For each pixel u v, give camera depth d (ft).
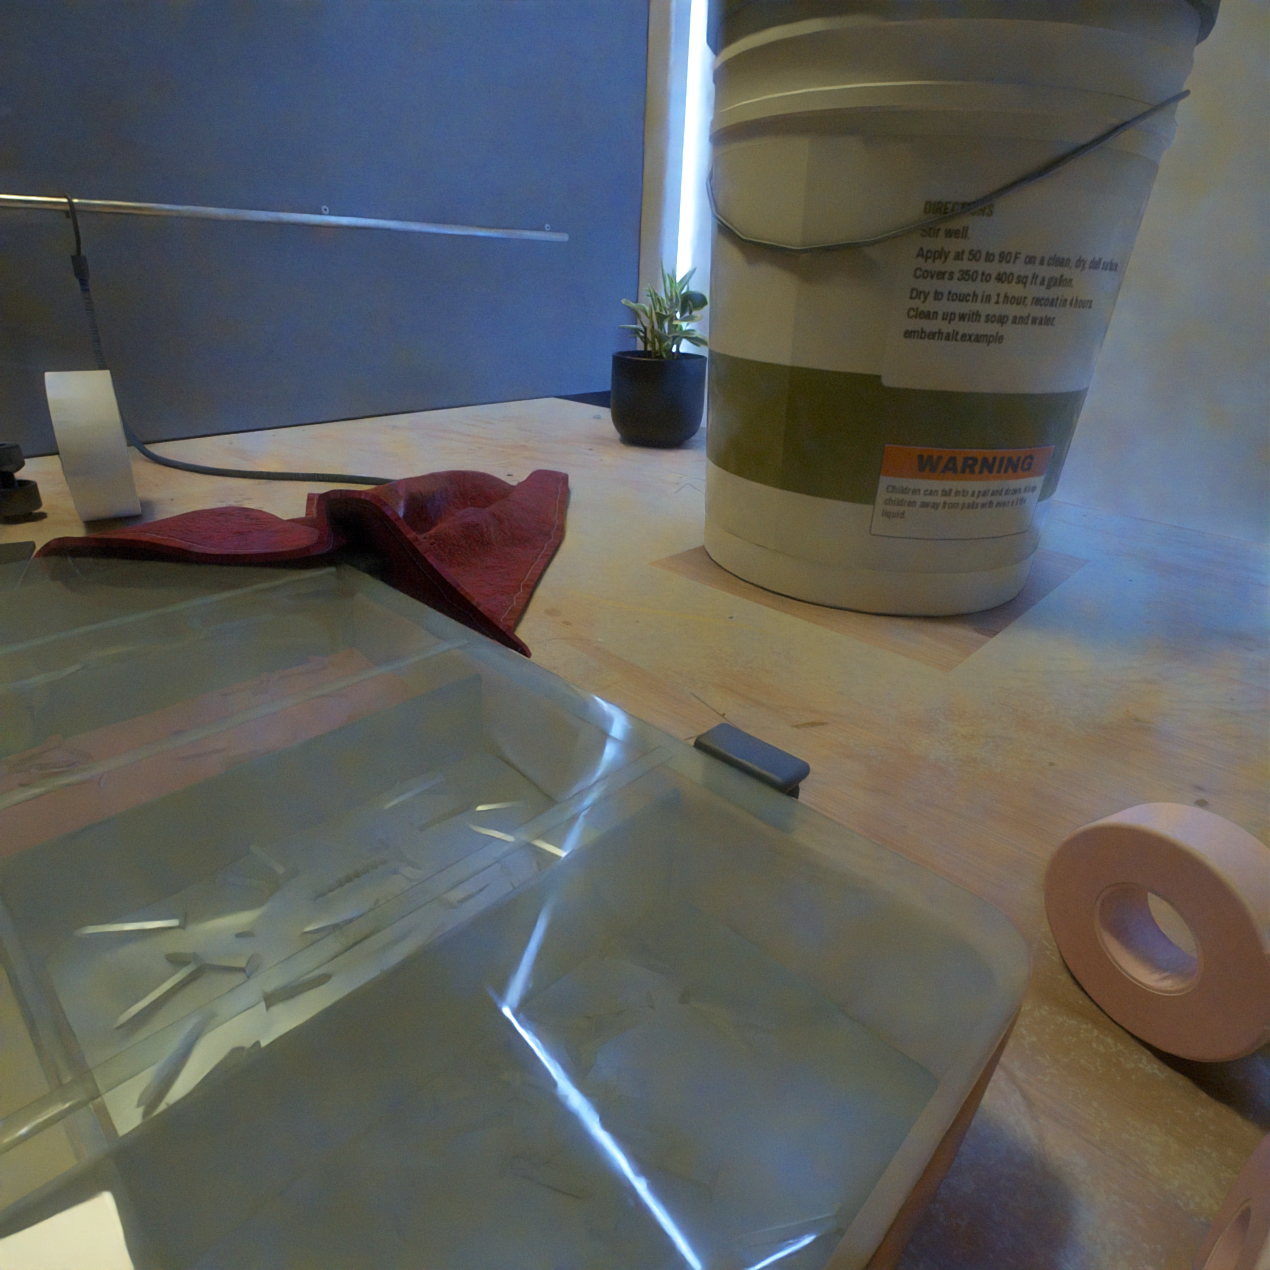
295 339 3.257
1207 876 0.667
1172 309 3.039
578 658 1.464
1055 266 1.390
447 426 3.478
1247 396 2.955
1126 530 2.401
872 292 1.428
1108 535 2.340
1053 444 1.614
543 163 3.847
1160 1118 0.683
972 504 1.589
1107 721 1.322
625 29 3.937
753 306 1.598
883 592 1.680
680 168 4.300
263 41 2.823
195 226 2.860
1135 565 2.094
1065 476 3.486
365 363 3.516
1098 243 1.408
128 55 2.555
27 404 2.665
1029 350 1.456
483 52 3.440
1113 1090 0.707
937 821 1.061
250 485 2.479
